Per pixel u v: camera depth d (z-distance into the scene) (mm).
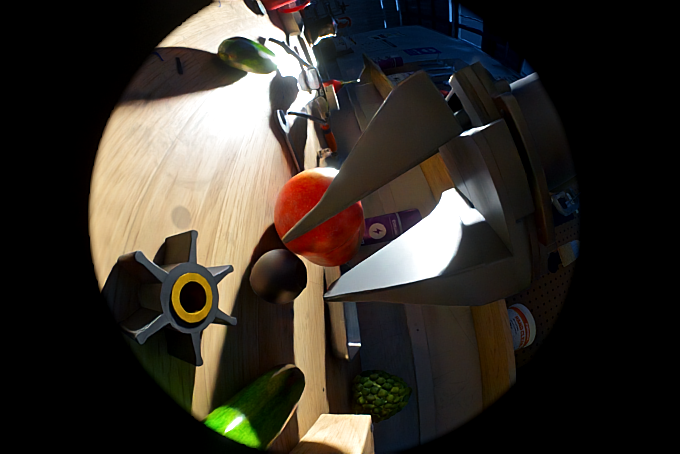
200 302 56
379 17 6964
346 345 206
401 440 254
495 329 256
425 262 67
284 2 206
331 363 209
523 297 321
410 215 396
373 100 887
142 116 52
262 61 129
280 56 262
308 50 525
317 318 206
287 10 253
